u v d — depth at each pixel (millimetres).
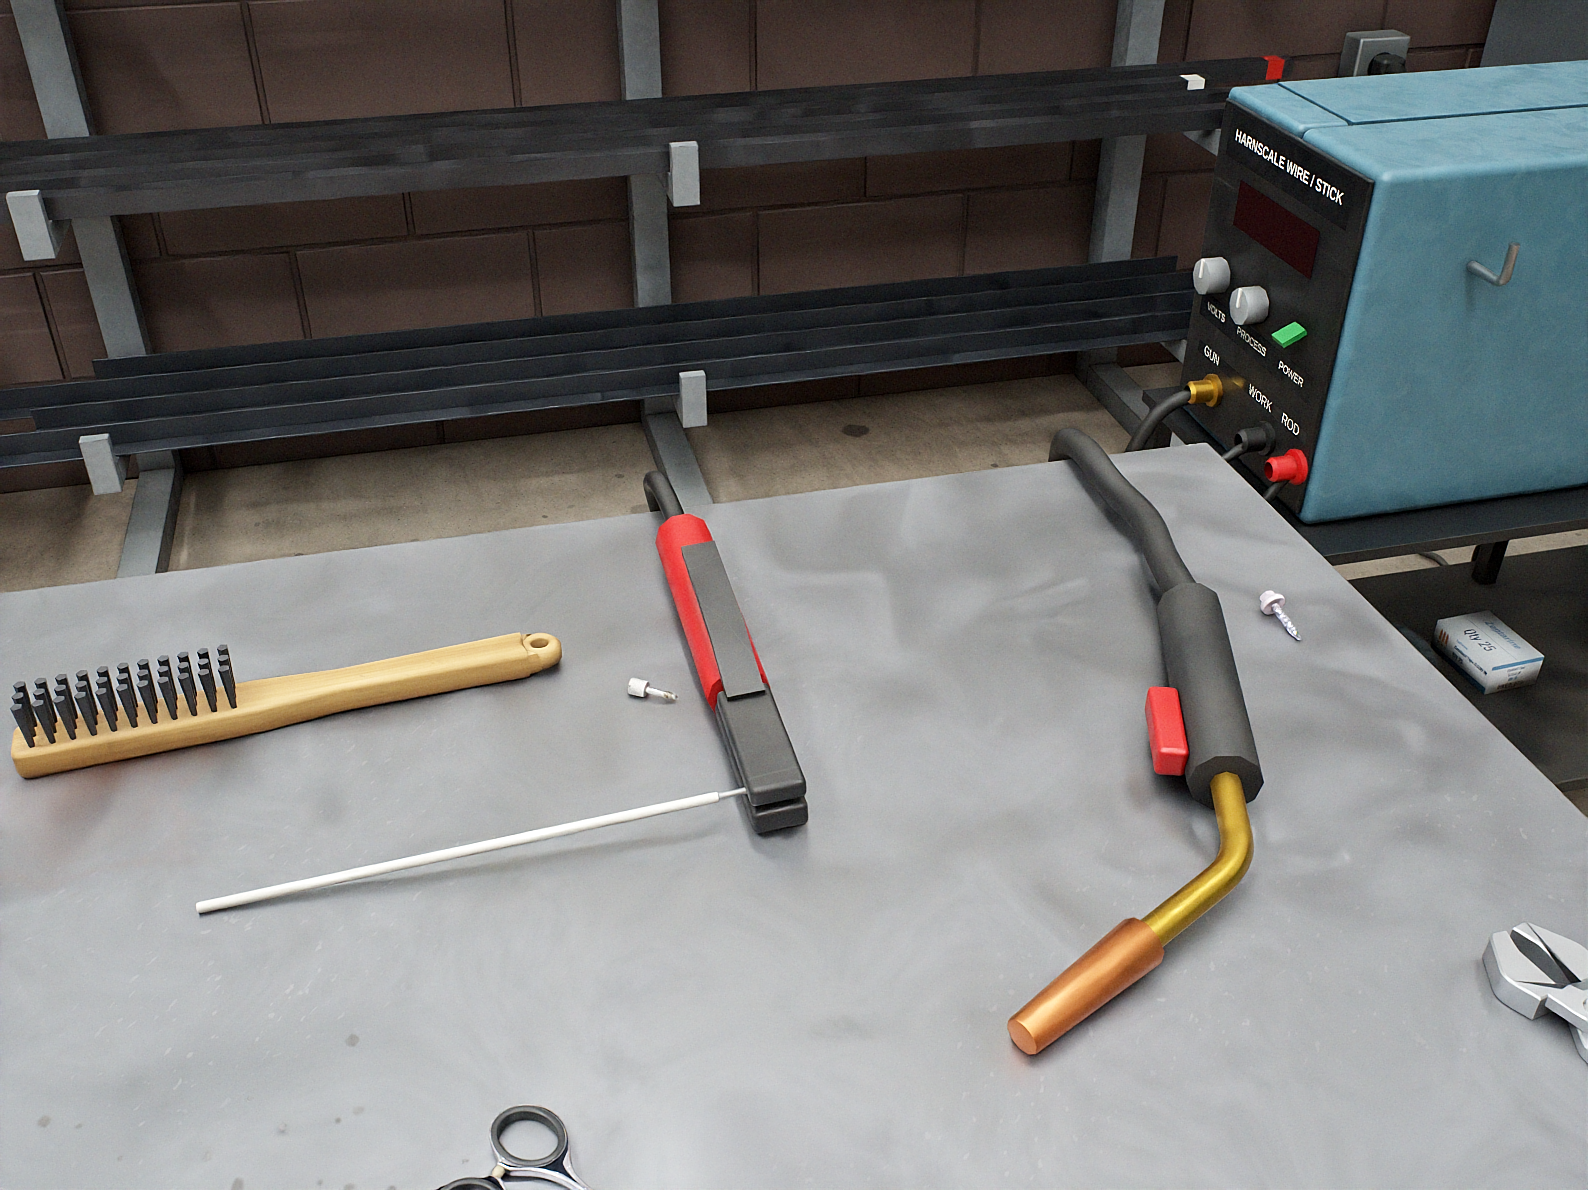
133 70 2335
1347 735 728
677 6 2483
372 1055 568
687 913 629
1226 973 602
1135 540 877
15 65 2291
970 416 2914
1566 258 1471
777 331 2633
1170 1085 557
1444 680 765
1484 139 1453
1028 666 774
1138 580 841
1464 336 1493
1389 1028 579
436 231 2589
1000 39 2649
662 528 837
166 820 676
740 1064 565
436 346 2498
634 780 699
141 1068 563
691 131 2289
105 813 680
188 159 2208
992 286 2784
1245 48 2772
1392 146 1434
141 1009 586
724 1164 529
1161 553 821
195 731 713
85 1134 539
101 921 625
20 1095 552
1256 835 669
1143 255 2959
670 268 2731
